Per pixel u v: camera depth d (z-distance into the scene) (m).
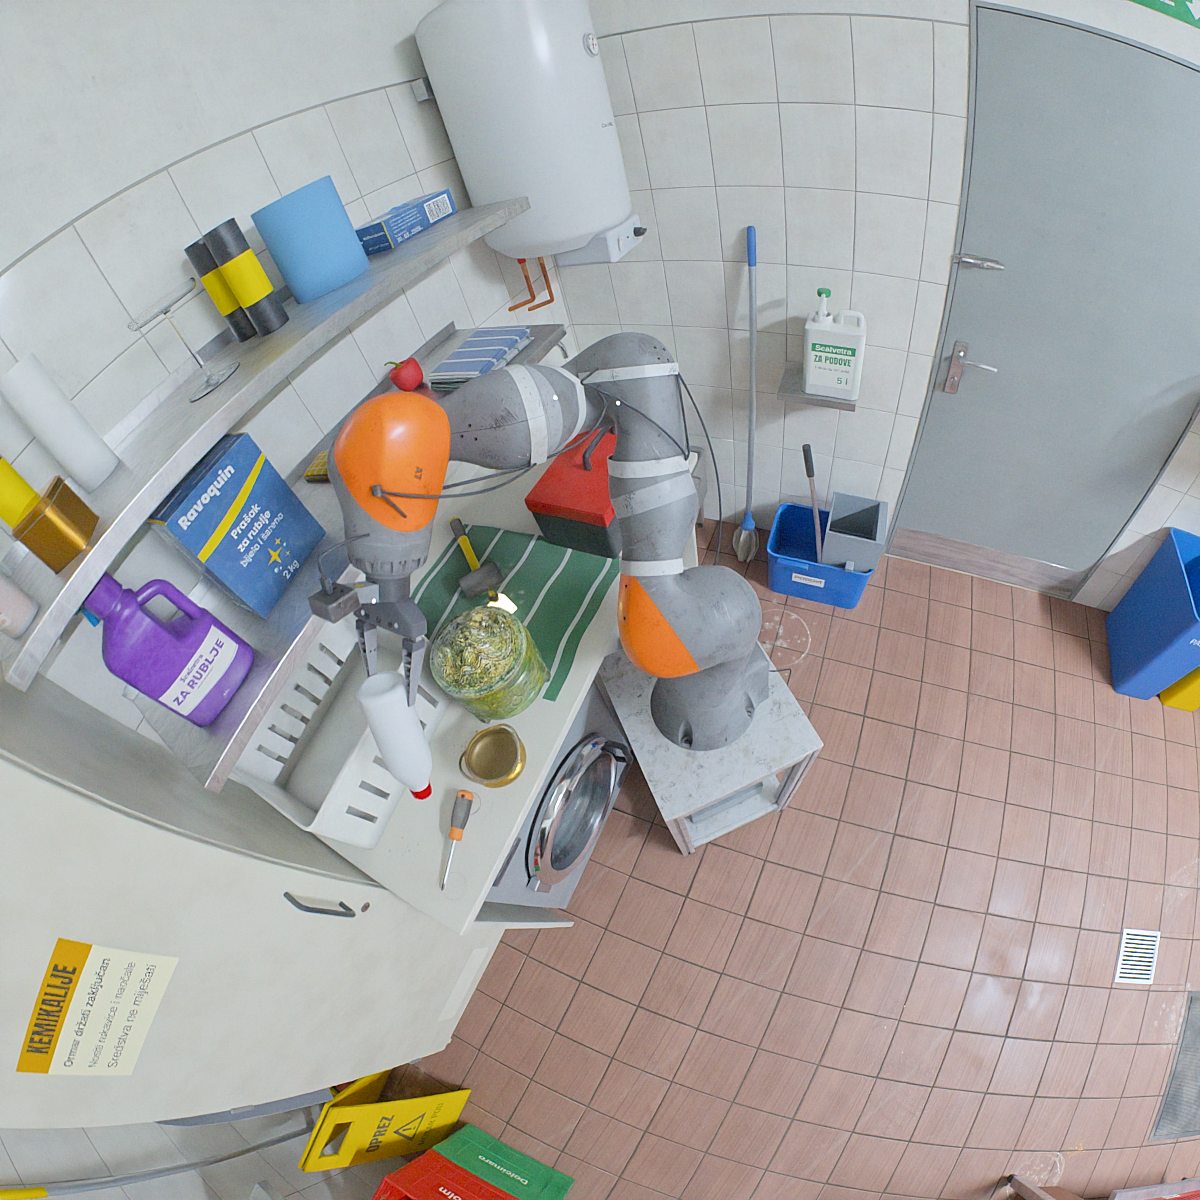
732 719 1.027
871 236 1.122
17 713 0.365
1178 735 1.266
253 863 0.584
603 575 1.197
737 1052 1.152
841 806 1.563
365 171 0.862
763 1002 1.237
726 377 1.759
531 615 1.169
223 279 0.618
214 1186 0.475
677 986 1.323
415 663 0.592
